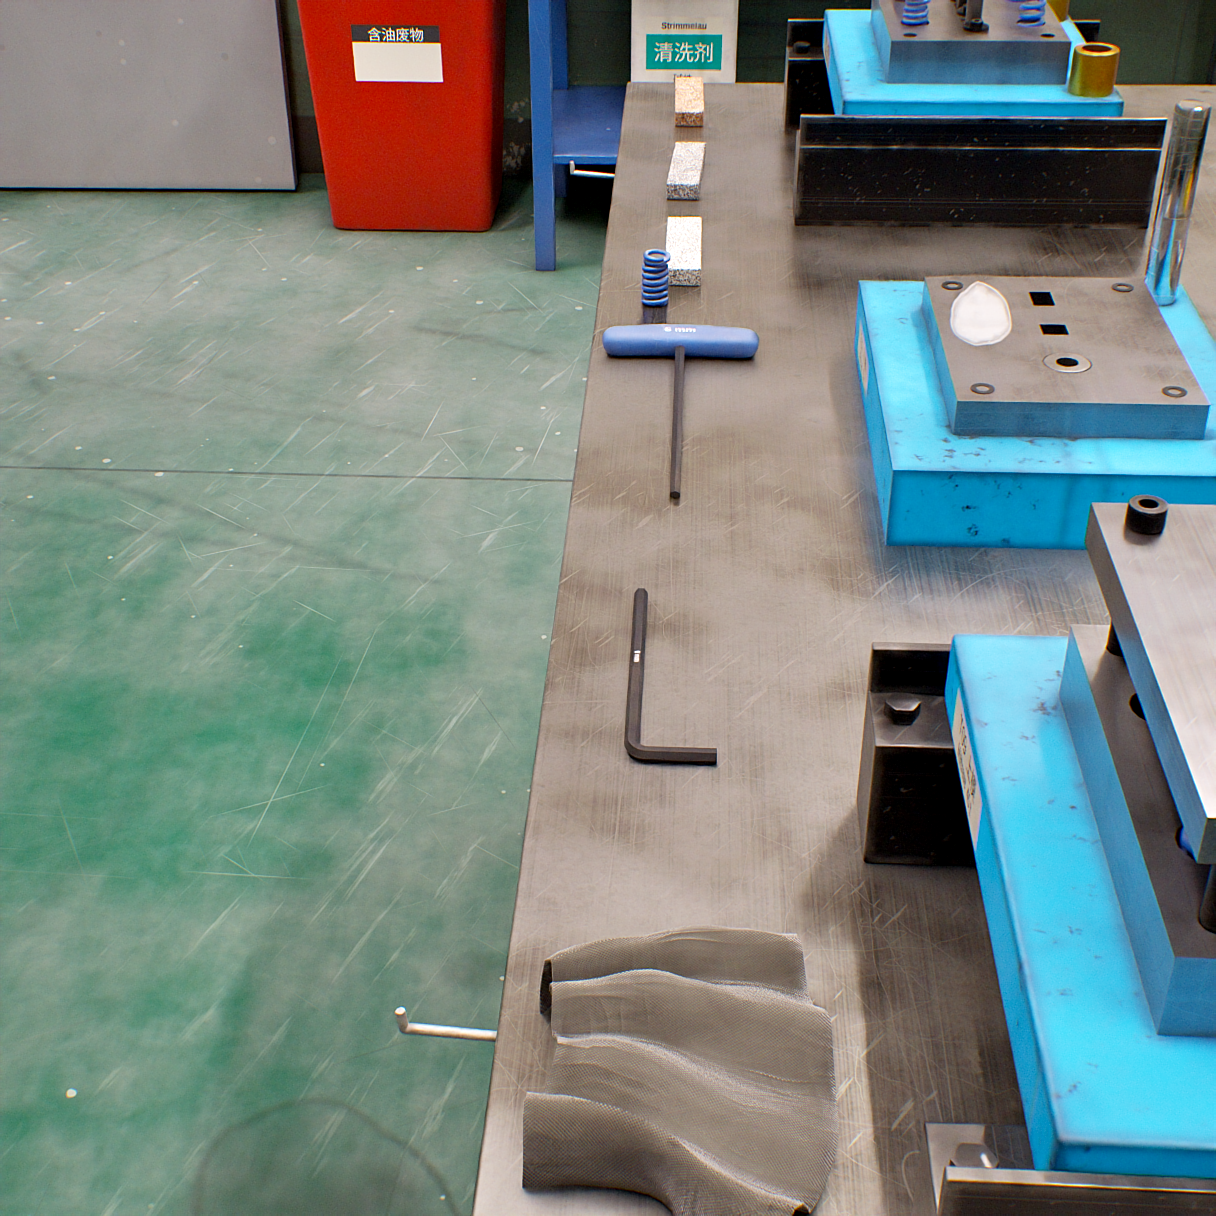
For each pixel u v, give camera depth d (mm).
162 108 3503
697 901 697
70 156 3560
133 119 3516
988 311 1018
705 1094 588
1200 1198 480
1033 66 1291
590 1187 582
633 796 752
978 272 1238
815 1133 587
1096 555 602
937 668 703
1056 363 959
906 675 706
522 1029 641
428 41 3189
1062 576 899
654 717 800
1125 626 561
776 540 932
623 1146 568
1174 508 608
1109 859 574
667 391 1083
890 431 938
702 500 968
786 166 1429
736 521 949
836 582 896
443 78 3227
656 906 695
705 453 1015
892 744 683
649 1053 598
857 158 1287
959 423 930
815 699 811
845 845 725
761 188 1386
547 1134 571
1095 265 1246
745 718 799
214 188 3587
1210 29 3431
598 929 684
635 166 1432
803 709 804
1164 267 1060
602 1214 573
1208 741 497
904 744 683
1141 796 557
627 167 1430
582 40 3512
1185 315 1061
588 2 3472
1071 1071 502
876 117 1270
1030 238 1291
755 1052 610
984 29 1303
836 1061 627
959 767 661
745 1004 616
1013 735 635
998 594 885
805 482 985
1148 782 562
